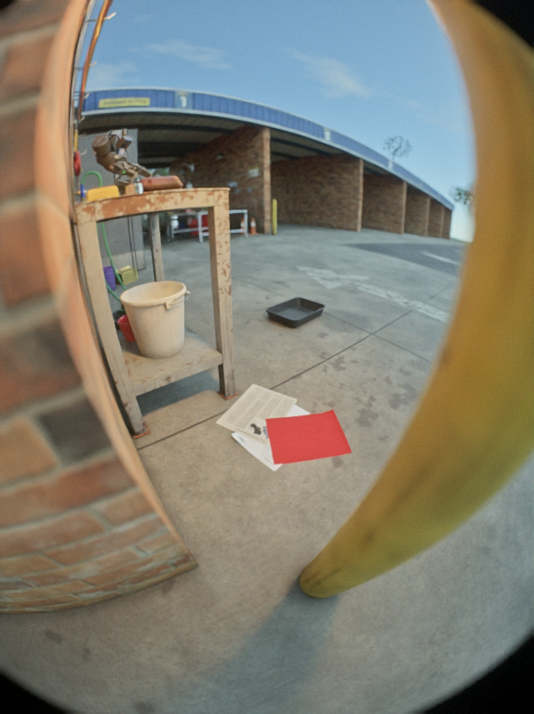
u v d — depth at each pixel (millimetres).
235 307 1969
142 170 711
